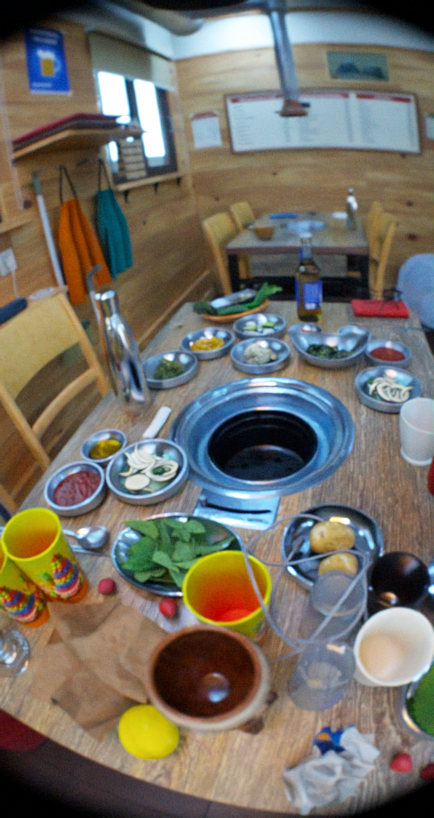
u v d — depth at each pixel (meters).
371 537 0.471
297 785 0.217
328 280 1.872
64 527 0.562
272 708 0.316
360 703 0.300
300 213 2.689
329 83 1.990
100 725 0.288
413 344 0.882
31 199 1.247
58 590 0.416
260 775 0.248
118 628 0.368
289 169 2.539
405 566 0.373
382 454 0.605
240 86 2.176
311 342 0.890
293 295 2.055
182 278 2.779
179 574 0.452
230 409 0.826
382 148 2.194
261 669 0.200
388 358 0.822
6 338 1.029
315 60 1.885
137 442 0.672
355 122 2.135
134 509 0.582
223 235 2.209
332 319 1.038
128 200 1.941
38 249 1.353
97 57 1.295
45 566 0.383
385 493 0.539
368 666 0.329
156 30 1.744
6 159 1.056
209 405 0.800
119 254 1.798
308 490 0.570
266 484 0.640
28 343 1.108
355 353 0.820
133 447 0.669
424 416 0.590
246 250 1.873
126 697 0.334
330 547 0.445
